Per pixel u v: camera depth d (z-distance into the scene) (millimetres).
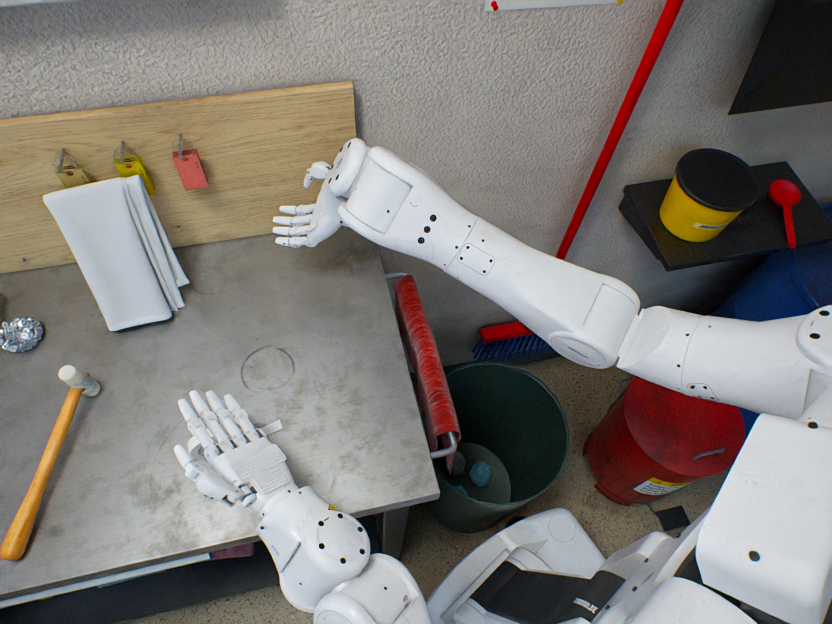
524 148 1072
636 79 938
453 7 798
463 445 1821
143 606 1396
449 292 1457
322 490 848
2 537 794
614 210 1316
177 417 892
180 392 912
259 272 1033
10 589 763
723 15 917
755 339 585
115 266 893
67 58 734
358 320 994
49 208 826
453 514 1477
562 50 903
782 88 1012
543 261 686
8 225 915
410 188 674
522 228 1291
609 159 1086
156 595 1409
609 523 1728
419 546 1667
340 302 1011
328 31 785
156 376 924
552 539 1332
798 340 545
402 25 803
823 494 350
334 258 1057
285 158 930
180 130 839
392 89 891
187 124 833
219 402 745
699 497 1781
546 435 1453
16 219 908
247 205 1000
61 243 974
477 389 1514
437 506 1530
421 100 922
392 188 667
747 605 377
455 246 677
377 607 603
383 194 670
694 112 1096
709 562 361
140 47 744
